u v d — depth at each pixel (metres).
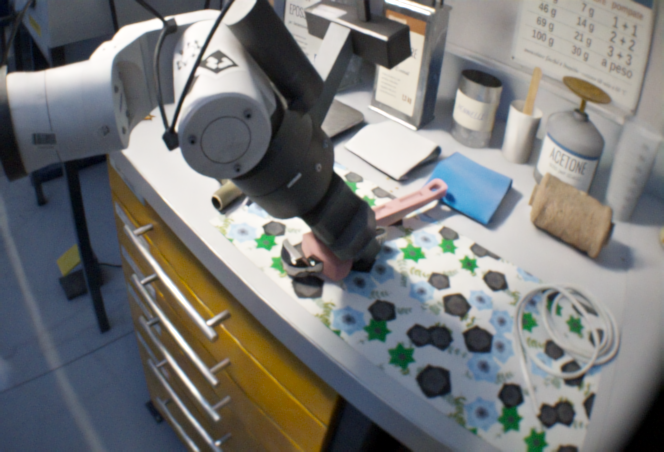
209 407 0.555
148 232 0.658
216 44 0.315
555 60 0.723
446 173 0.601
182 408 0.657
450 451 0.259
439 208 0.561
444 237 0.504
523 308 0.381
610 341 0.309
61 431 0.939
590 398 0.261
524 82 0.775
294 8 0.914
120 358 1.241
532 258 0.460
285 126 0.338
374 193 0.587
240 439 0.597
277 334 0.409
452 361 0.339
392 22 0.354
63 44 0.989
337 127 0.716
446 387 0.314
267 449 0.536
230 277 0.455
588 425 0.236
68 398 1.051
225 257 0.462
